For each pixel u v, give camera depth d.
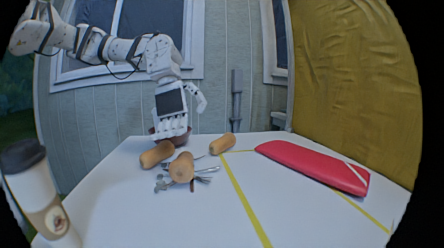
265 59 1.045
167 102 0.352
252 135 0.726
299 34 0.634
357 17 0.241
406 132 0.132
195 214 0.234
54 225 0.074
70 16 0.659
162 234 0.182
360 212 0.147
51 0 0.469
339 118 0.448
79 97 0.848
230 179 0.351
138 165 0.402
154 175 0.357
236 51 1.008
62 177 0.918
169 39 0.322
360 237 0.094
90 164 0.966
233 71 0.989
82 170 0.958
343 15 0.309
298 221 0.191
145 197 0.268
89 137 0.926
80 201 0.204
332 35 0.406
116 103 0.931
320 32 0.472
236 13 0.940
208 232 0.193
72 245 0.089
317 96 0.587
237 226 0.204
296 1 0.564
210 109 1.064
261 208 0.242
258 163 0.431
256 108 1.129
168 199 0.271
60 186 0.925
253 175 0.365
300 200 0.245
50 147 0.841
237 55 1.016
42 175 0.080
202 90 1.025
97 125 0.925
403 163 0.132
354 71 0.349
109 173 0.336
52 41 0.207
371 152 0.281
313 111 0.624
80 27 0.296
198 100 0.316
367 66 0.276
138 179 0.331
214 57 0.990
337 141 0.457
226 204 0.261
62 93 0.798
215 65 1.004
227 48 0.993
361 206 0.160
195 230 0.197
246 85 1.076
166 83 0.360
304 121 0.693
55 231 0.072
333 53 0.431
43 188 0.077
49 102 0.772
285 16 0.656
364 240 0.083
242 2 0.923
